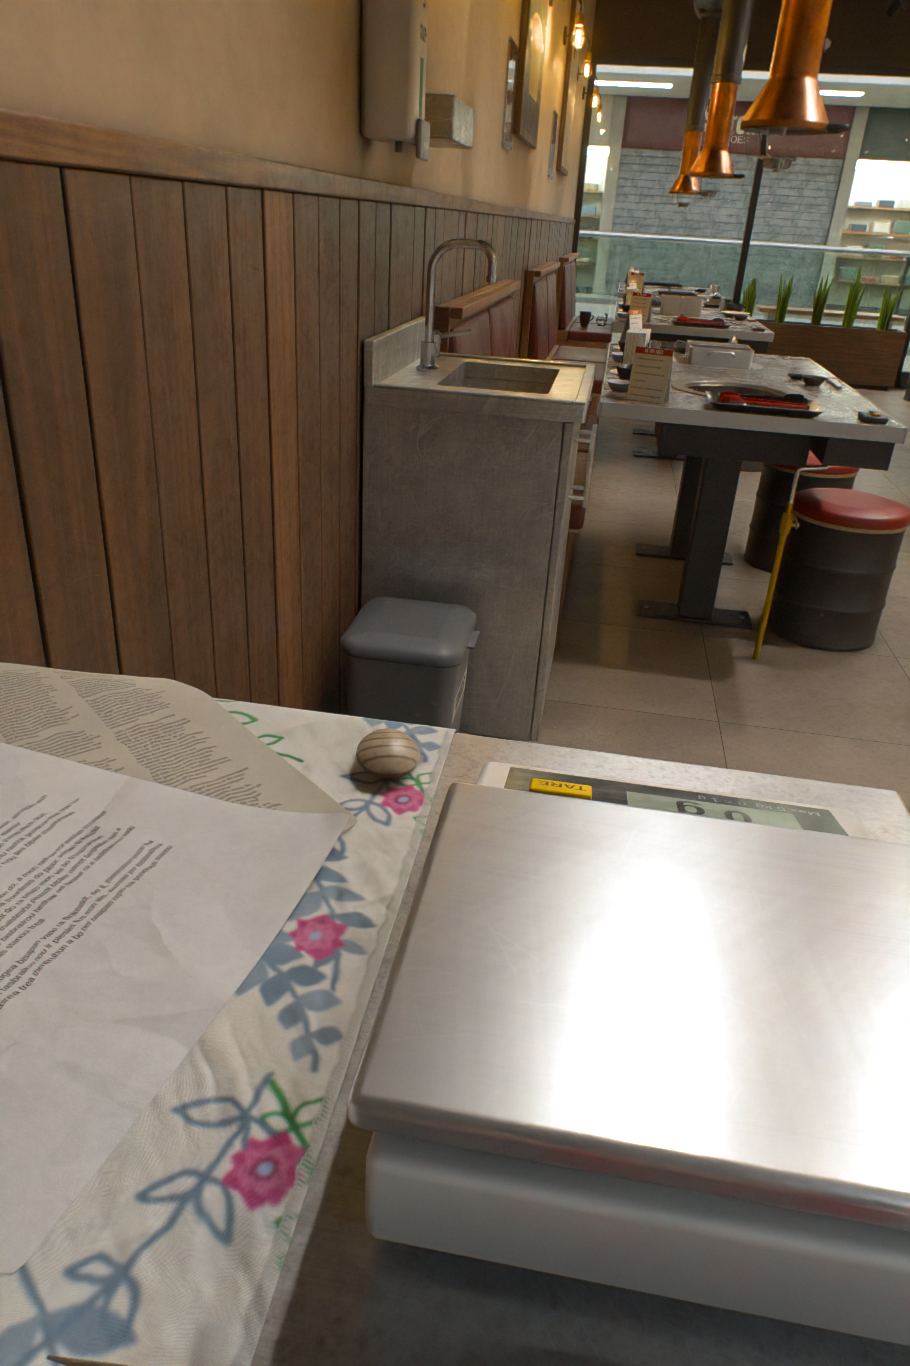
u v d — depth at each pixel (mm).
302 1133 291
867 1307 234
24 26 748
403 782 474
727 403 2470
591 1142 233
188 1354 233
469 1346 239
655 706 2544
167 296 1012
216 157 1075
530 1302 250
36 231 771
